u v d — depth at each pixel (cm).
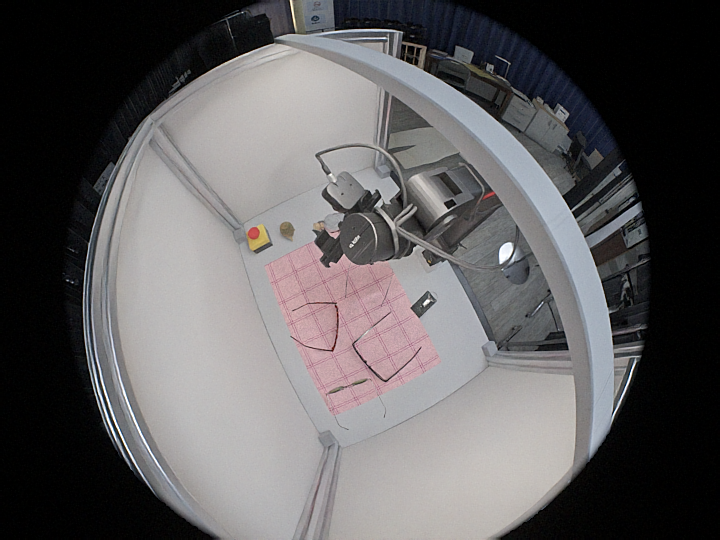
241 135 40.6
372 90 43.9
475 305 64.9
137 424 6.8
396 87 9.2
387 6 91.3
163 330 20.8
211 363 29.0
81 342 10.8
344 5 96.4
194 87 18.2
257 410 34.2
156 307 20.9
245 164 50.2
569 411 16.2
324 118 48.5
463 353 60.8
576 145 142.2
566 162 195.2
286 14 100.0
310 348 61.4
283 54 22.2
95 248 8.0
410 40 143.0
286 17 107.0
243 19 53.7
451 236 49.4
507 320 135.7
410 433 46.6
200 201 47.7
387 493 25.0
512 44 73.4
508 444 21.8
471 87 204.2
